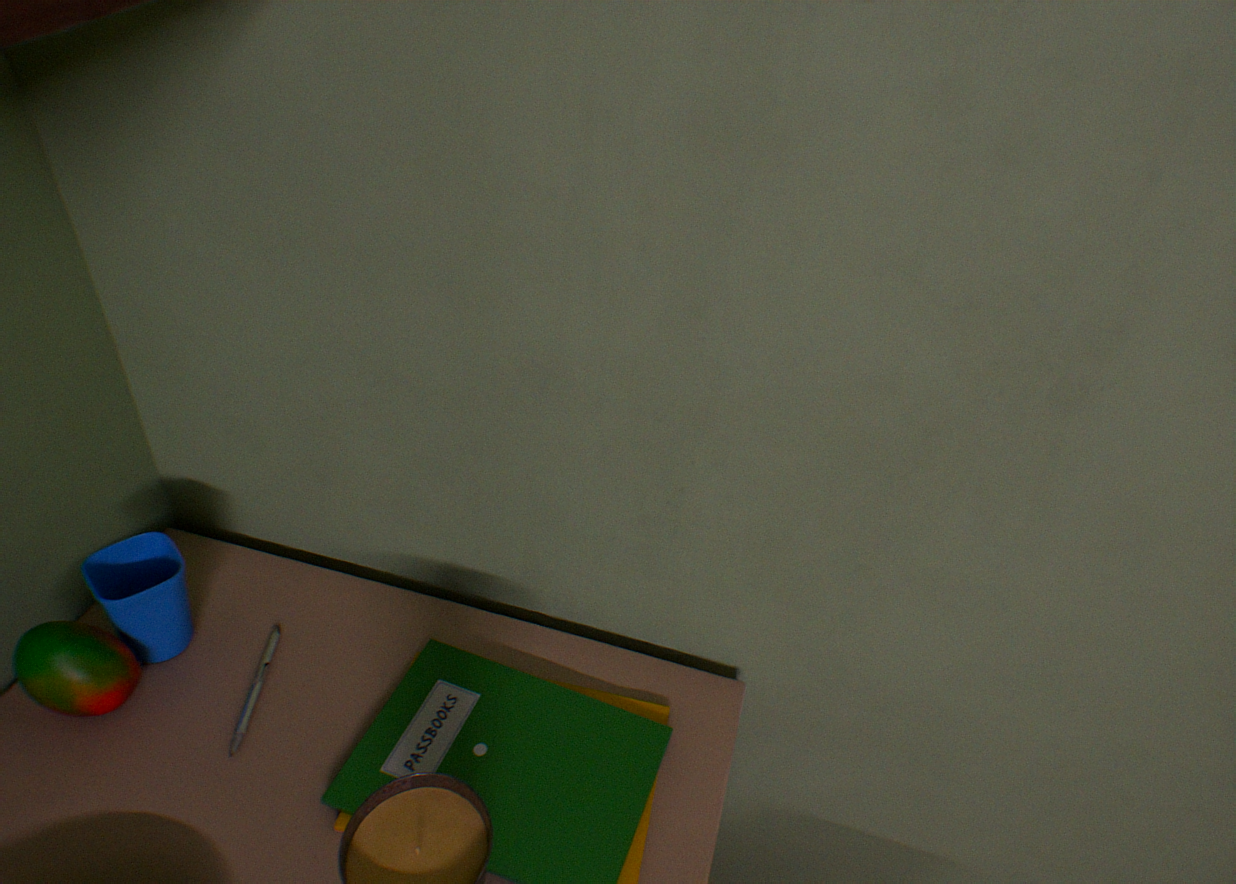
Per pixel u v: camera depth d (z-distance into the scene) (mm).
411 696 775
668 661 844
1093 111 492
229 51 599
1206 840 835
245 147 640
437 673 794
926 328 594
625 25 525
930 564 718
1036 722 799
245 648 812
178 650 794
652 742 764
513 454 760
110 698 725
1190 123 486
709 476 720
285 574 878
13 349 700
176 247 712
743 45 515
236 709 768
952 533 693
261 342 752
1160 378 576
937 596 737
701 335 640
